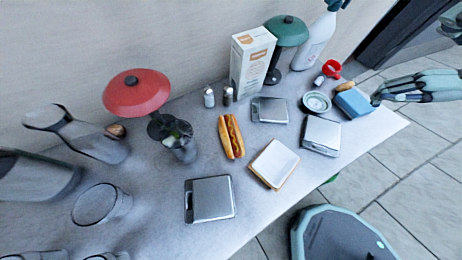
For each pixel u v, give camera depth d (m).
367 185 1.343
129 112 0.343
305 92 0.633
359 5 0.809
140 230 0.406
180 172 0.473
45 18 0.310
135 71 0.382
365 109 0.553
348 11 0.796
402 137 1.560
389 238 1.187
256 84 0.576
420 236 1.204
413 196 1.320
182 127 0.374
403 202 1.296
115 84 0.360
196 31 0.456
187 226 0.409
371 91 1.828
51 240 0.401
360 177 1.371
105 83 0.437
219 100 0.606
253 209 0.430
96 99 0.459
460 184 1.381
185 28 0.434
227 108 0.589
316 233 0.964
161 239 0.397
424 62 2.038
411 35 1.660
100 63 0.396
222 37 0.516
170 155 0.497
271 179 0.441
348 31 0.952
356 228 0.987
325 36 0.572
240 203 0.436
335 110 0.593
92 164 0.482
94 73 0.407
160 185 0.455
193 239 0.397
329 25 0.546
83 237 0.402
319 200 1.274
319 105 0.592
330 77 0.674
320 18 0.544
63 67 0.371
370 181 1.359
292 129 0.551
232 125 0.503
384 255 0.940
